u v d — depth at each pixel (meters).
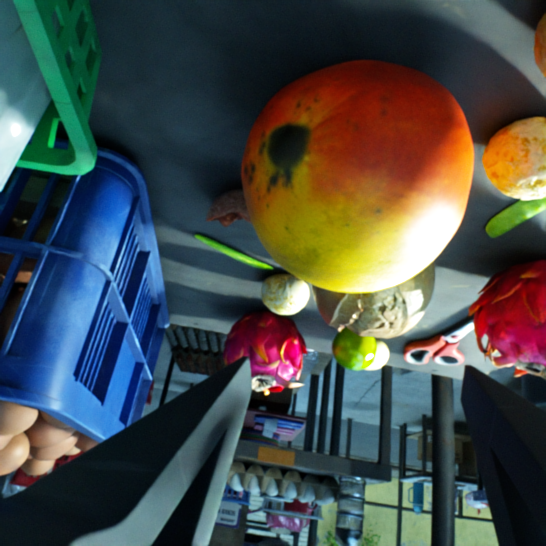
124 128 0.335
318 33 0.247
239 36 0.255
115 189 0.341
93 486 0.073
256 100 0.293
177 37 0.262
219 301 0.602
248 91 0.288
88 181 0.333
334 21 0.239
